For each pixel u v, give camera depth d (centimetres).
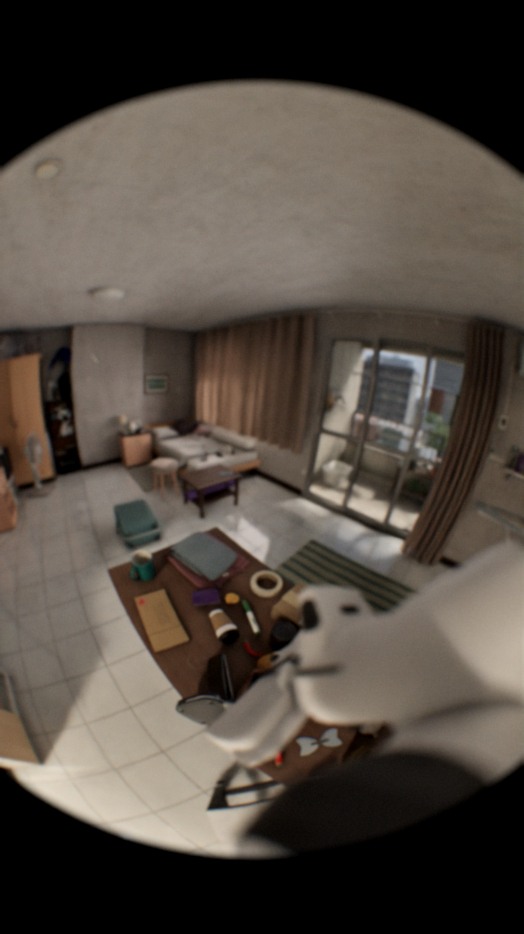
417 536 189.1
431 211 28.0
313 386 243.4
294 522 237.3
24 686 35.7
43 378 226.6
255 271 129.5
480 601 5.5
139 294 162.4
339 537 216.2
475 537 145.2
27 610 84.1
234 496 257.2
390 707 6.0
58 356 213.9
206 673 43.1
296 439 259.3
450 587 7.7
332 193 38.4
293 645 21.2
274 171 29.6
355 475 240.0
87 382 261.0
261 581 78.2
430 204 24.4
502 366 91.6
